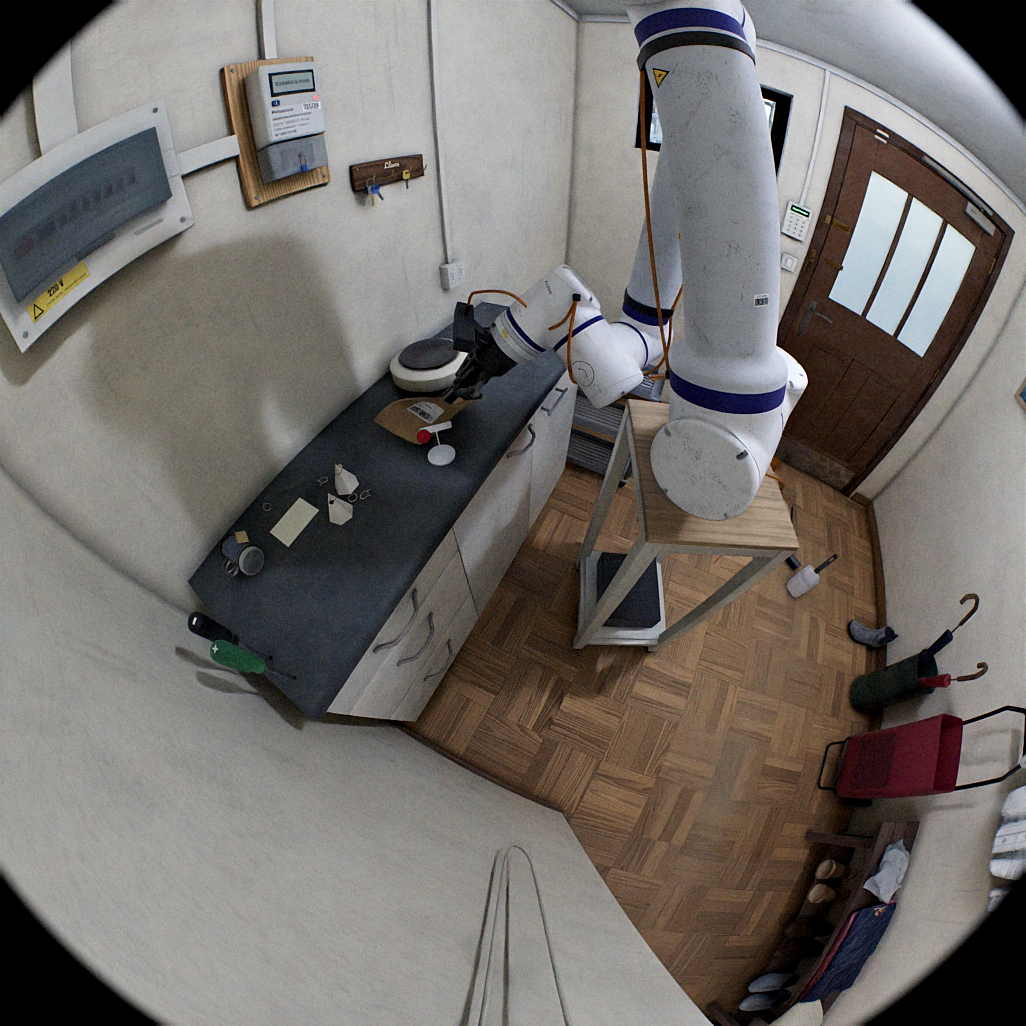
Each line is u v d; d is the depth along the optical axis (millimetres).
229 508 624
